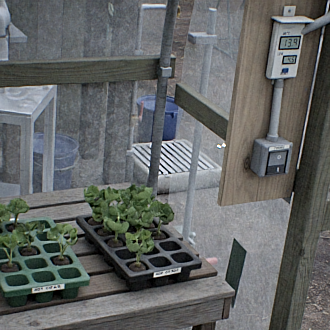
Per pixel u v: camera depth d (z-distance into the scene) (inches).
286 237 82.00
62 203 94.70
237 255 95.99
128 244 77.51
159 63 98.41
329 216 81.72
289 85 73.87
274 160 74.44
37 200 94.31
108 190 86.79
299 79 74.10
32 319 73.54
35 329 72.28
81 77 95.01
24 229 79.50
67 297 76.87
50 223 84.66
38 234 82.96
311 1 70.83
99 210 83.43
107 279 80.92
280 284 84.06
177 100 99.80
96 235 83.52
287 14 70.07
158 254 81.51
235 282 97.22
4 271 75.91
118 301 77.68
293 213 80.40
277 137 74.40
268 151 73.62
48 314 74.51
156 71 99.29
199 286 81.71
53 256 79.18
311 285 144.92
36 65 91.74
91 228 84.71
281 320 84.79
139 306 77.33
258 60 71.01
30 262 78.34
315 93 74.88
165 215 83.20
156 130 101.86
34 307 75.80
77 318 74.47
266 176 74.90
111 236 83.69
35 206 93.18
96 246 84.86
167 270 79.28
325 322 134.91
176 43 276.21
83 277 76.14
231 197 76.64
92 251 85.57
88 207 94.20
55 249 81.73
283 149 74.36
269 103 73.72
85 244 86.57
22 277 75.68
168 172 173.24
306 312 136.93
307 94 75.34
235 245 96.09
